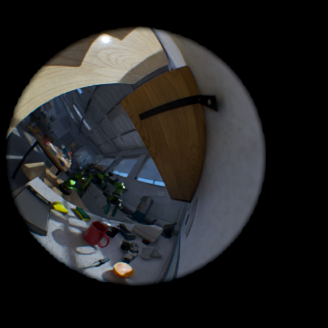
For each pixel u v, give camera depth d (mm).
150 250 178
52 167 1416
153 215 1206
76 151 6744
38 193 101
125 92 2037
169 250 216
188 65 53
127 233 343
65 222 135
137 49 73
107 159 5663
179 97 136
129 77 289
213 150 114
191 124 171
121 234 333
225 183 51
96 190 1942
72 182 570
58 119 4677
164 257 134
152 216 1164
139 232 442
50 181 369
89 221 282
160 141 286
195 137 190
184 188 443
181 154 272
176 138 237
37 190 112
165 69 938
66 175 2907
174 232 723
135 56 113
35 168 547
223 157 65
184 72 75
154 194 1624
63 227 102
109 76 202
